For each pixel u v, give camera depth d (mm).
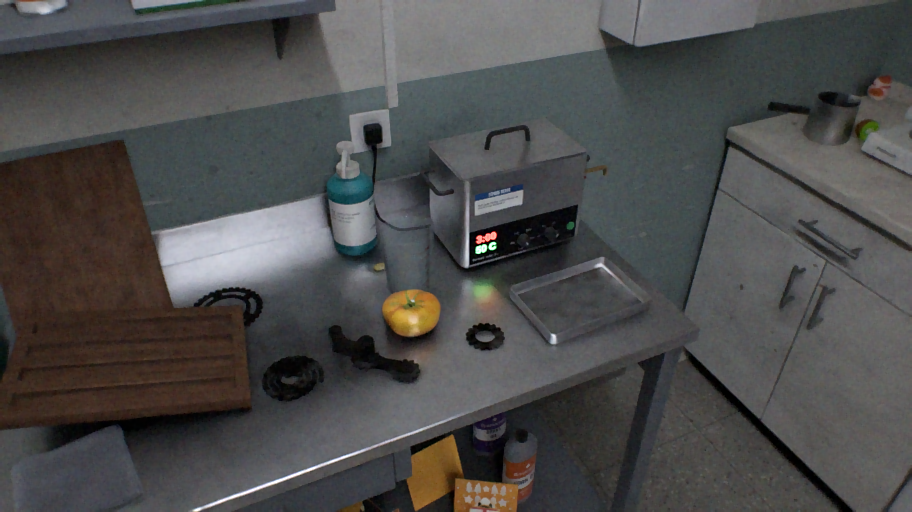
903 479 1580
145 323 1111
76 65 1066
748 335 1939
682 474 1949
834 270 1609
